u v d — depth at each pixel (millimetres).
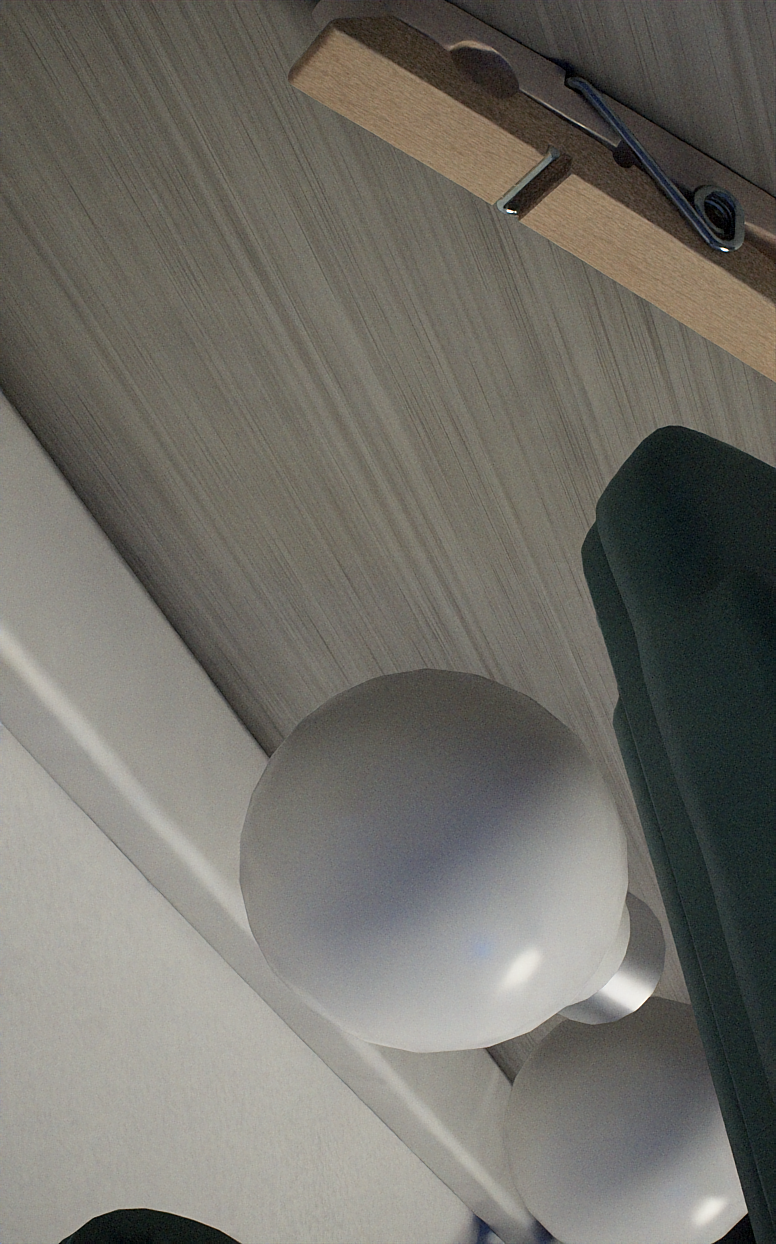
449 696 290
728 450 148
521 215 195
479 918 275
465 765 280
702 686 120
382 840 277
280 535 284
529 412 246
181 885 332
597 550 142
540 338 232
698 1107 387
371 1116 444
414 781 279
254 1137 383
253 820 295
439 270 225
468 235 219
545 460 254
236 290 236
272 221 224
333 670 318
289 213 222
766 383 230
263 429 261
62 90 211
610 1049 396
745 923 106
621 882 296
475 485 262
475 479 261
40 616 274
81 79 208
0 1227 294
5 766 296
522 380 240
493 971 277
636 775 126
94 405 265
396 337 238
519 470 257
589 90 191
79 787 304
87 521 286
